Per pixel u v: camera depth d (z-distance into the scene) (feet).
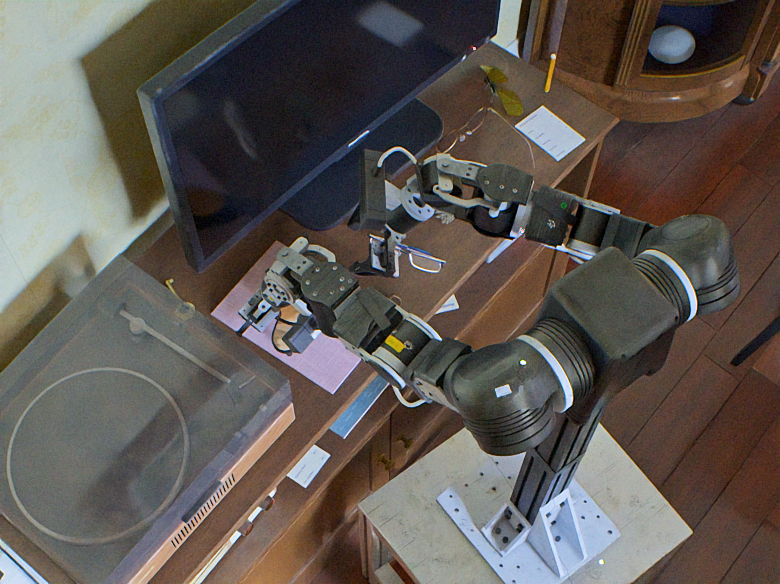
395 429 6.792
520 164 5.900
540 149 5.932
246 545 6.192
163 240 5.747
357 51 4.994
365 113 5.535
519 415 3.777
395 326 4.495
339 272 4.502
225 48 4.209
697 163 8.693
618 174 8.640
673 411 8.070
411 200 4.715
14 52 3.989
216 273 5.691
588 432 4.908
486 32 5.830
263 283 4.948
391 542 6.156
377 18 4.889
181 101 4.264
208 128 4.566
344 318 4.453
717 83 8.256
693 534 7.816
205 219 5.130
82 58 4.367
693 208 8.565
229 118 4.630
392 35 5.115
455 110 6.000
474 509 6.177
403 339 4.368
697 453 7.983
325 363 5.539
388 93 5.552
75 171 4.921
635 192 8.595
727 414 8.071
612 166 8.661
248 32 4.239
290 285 4.642
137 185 5.445
